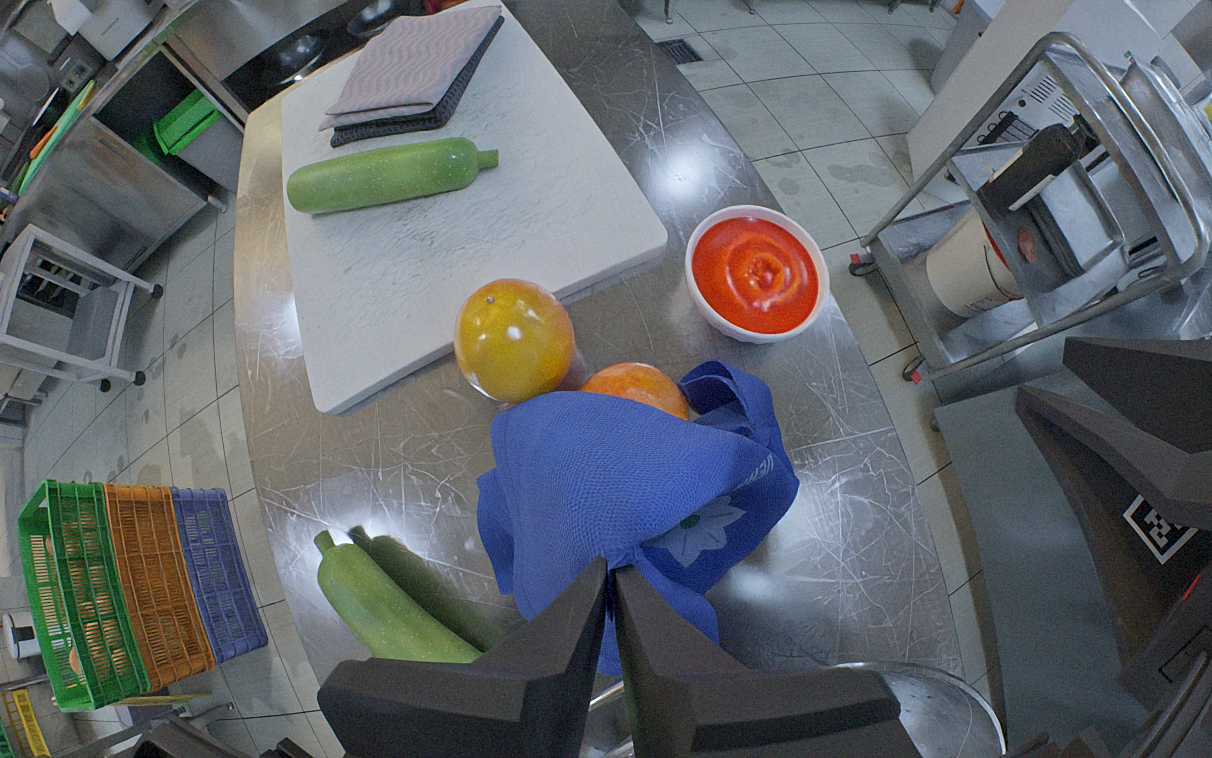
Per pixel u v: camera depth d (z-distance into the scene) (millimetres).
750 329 257
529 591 182
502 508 236
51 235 675
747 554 254
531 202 298
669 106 328
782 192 1242
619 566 104
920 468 1079
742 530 246
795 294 258
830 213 1224
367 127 309
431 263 294
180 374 1247
